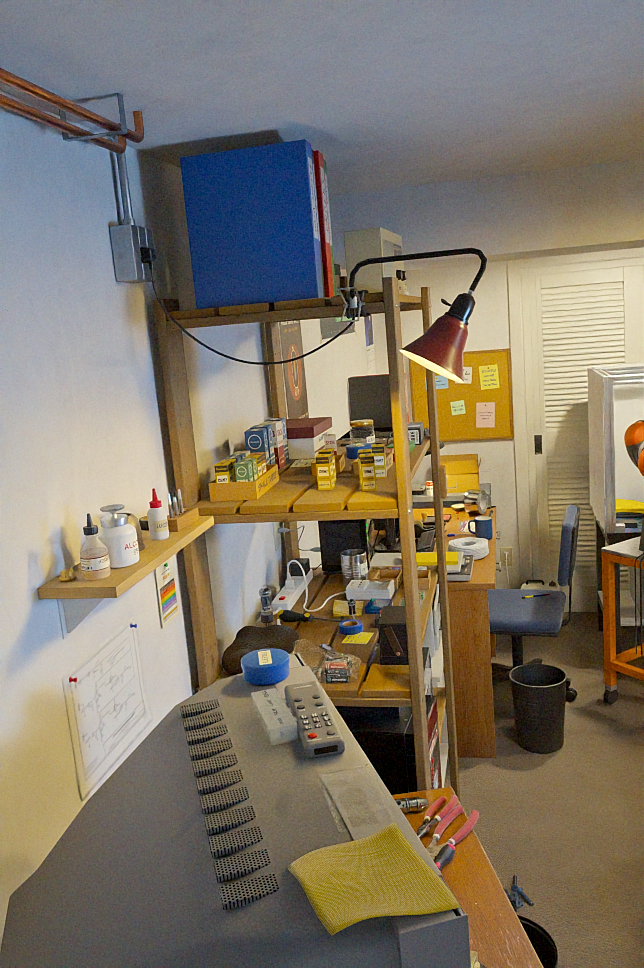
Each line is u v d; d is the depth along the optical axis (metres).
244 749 1.016
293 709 1.064
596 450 4.073
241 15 1.013
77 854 0.994
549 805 3.011
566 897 2.539
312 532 3.049
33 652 1.246
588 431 4.617
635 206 2.367
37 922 0.944
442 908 0.707
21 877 1.192
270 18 1.031
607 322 4.487
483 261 1.442
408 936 0.688
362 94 1.418
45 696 1.272
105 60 1.133
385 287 1.583
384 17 1.062
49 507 1.307
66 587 1.251
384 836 0.806
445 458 4.717
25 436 1.250
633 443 3.822
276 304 1.640
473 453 4.746
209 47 1.117
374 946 0.696
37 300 1.298
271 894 0.758
